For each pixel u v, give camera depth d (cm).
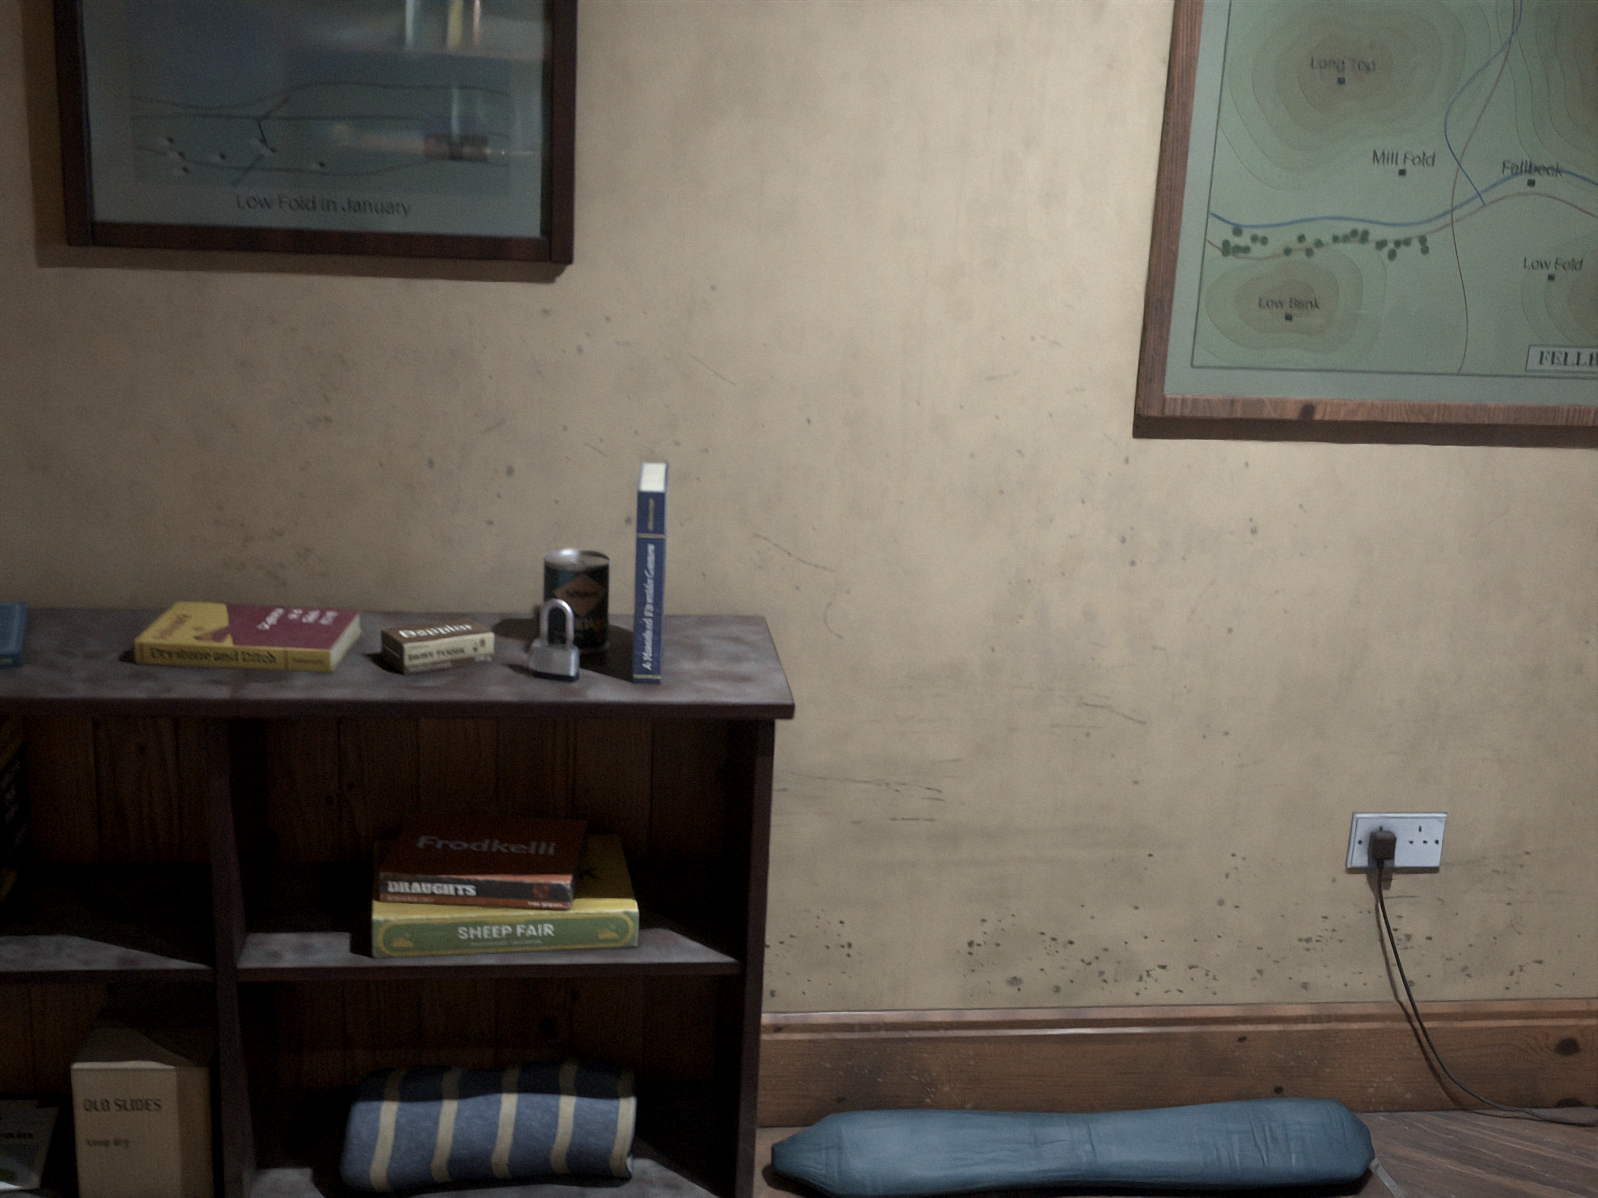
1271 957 289.6
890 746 272.0
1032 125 249.4
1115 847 281.0
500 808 263.9
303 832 261.4
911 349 255.9
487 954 239.2
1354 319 260.9
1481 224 259.3
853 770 272.3
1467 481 271.3
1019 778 275.9
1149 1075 290.5
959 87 246.9
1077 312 257.3
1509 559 275.6
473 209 242.3
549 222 242.7
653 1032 276.7
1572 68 254.7
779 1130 284.5
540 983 272.2
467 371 249.5
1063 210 253.1
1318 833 284.5
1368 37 250.2
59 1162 251.8
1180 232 253.0
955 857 278.2
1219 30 247.5
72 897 248.6
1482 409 265.3
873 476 260.3
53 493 247.3
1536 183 258.6
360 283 244.6
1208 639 273.3
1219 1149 272.7
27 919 242.1
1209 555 269.7
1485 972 295.1
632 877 262.9
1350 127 253.3
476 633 234.8
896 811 275.0
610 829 266.8
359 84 236.4
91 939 237.8
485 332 248.3
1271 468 267.1
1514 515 273.7
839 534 262.1
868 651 267.5
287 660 229.3
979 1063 286.3
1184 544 268.7
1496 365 265.4
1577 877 292.2
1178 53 246.1
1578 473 273.1
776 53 242.8
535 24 236.9
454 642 232.8
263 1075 257.3
